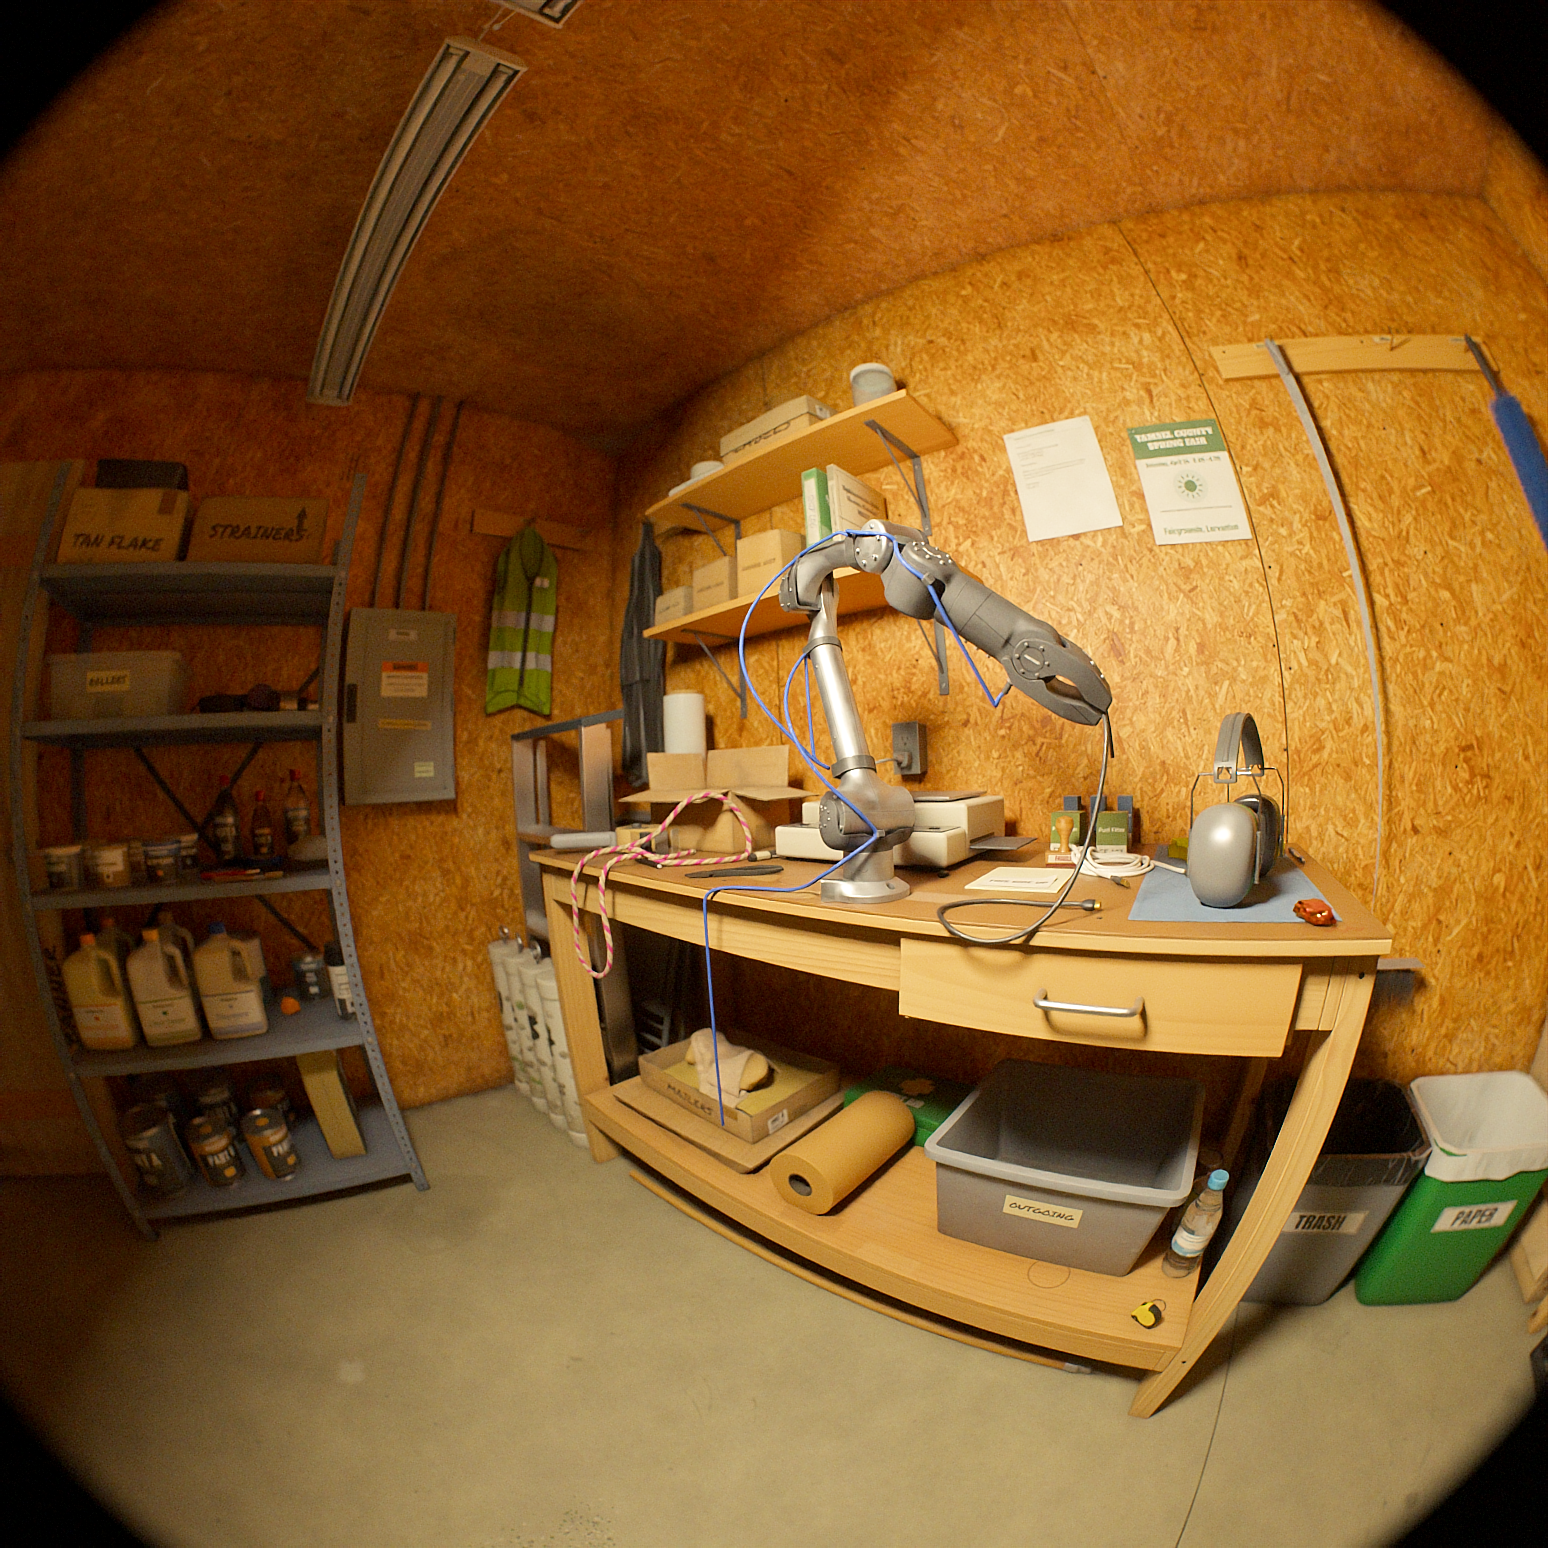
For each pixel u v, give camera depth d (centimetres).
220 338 65.6
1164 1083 72.7
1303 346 48.2
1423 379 30.1
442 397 141.7
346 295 67.3
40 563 33.5
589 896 112.8
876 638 131.3
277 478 105.3
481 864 167.3
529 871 172.3
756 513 154.1
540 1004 142.6
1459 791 41.9
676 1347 63.8
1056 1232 57.3
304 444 109.7
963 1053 117.8
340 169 38.3
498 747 173.2
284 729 113.2
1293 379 50.8
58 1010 41.6
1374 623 53.8
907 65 37.8
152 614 78.7
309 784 124.2
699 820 122.9
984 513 109.8
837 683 77.2
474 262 85.5
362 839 137.0
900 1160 97.2
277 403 98.0
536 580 171.9
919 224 86.9
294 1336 37.0
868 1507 26.7
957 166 64.6
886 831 71.7
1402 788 51.8
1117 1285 47.5
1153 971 43.5
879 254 100.5
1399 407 37.3
